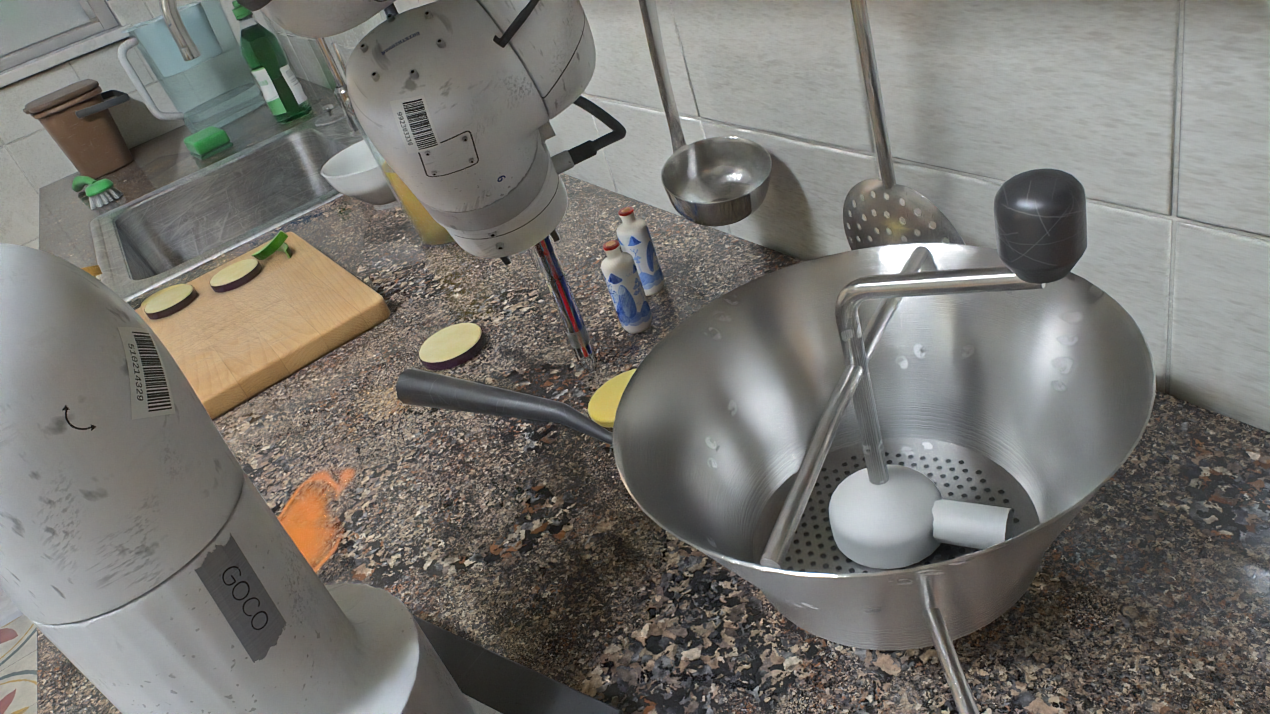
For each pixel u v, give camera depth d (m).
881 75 0.560
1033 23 0.453
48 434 0.246
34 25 1.973
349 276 0.933
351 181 1.089
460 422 0.682
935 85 0.528
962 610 0.320
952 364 0.411
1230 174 0.408
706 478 0.398
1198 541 0.413
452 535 0.575
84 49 1.929
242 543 0.302
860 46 0.477
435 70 0.406
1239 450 0.448
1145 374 0.303
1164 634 0.382
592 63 0.450
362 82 0.414
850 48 0.570
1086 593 0.409
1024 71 0.472
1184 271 0.454
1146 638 0.382
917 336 0.418
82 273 0.268
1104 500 0.448
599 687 0.445
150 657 0.287
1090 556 0.424
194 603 0.288
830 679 0.411
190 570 0.285
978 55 0.491
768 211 0.749
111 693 0.299
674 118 0.692
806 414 0.435
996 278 0.289
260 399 0.812
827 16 0.572
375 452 0.683
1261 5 0.361
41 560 0.259
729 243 0.793
